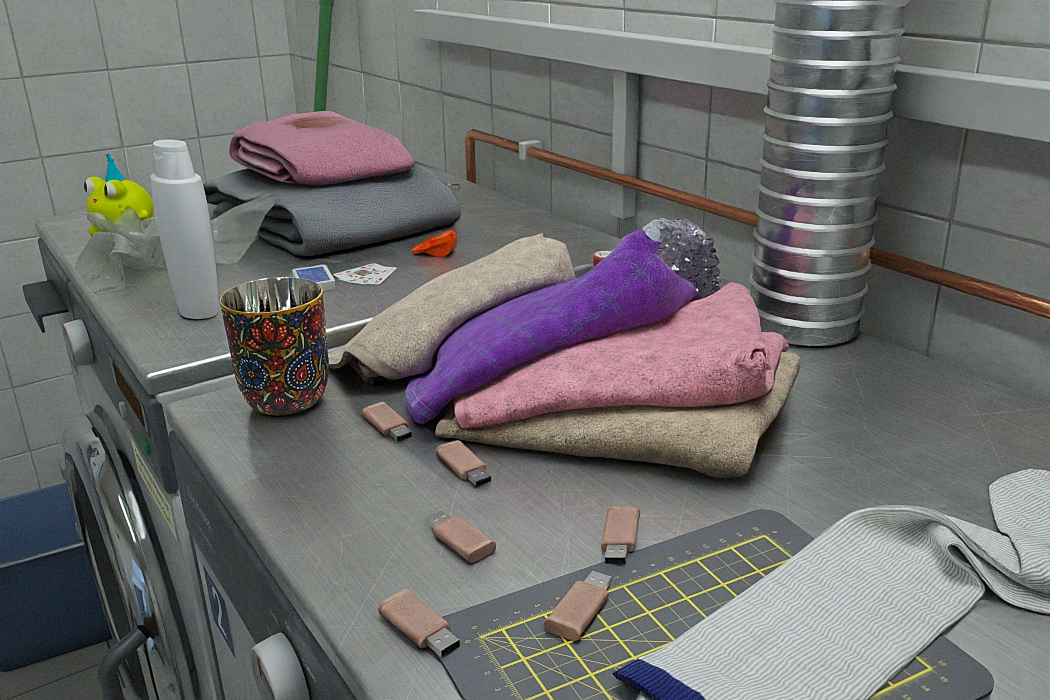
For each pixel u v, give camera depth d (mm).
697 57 979
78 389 1330
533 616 507
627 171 1142
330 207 1085
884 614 498
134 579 988
